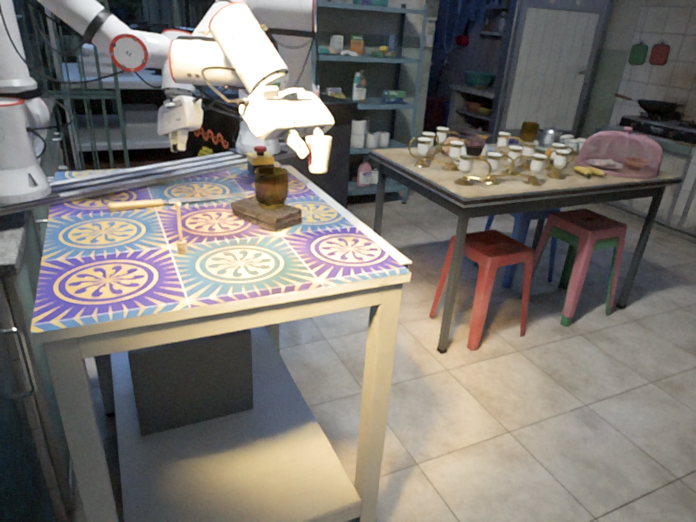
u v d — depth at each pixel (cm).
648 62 447.8
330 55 348.2
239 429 149.6
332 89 377.4
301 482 134.1
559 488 167.6
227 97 275.1
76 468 90.6
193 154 295.8
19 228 119.8
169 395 142.6
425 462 173.9
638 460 181.1
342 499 130.2
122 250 104.0
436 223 384.8
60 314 81.5
